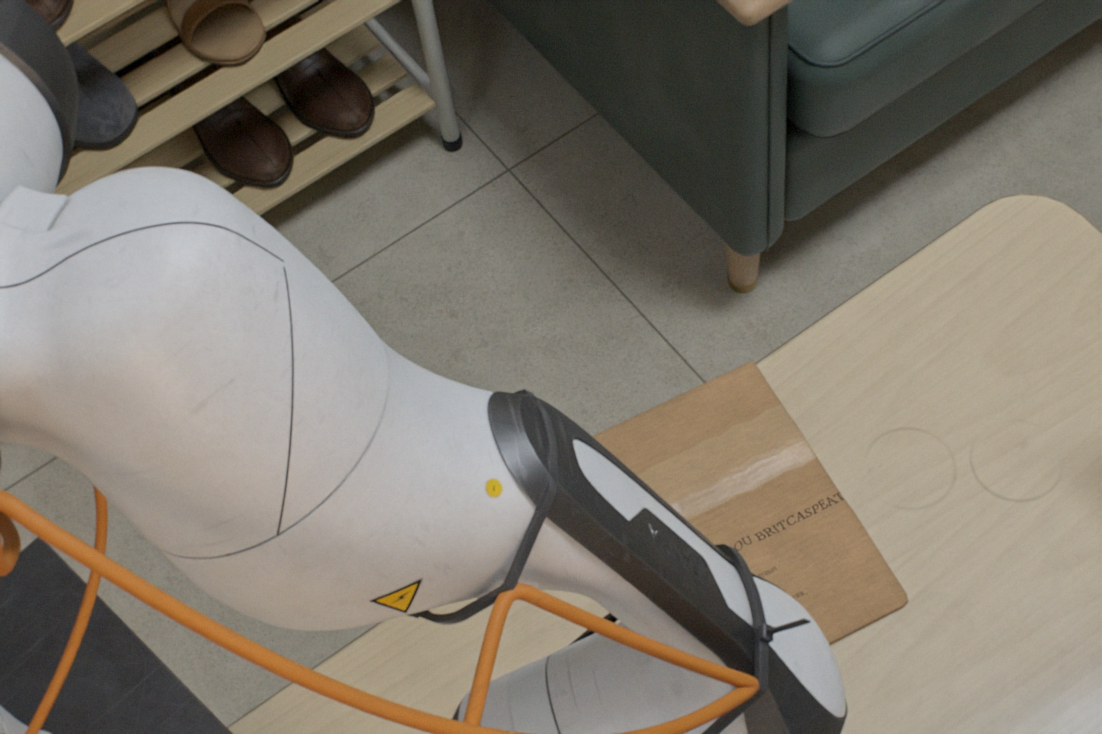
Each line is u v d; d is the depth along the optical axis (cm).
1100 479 127.7
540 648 125.0
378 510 66.7
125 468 62.8
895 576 124.9
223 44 210.4
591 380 221.1
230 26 211.9
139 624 210.2
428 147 240.4
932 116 214.8
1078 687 120.4
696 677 79.2
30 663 123.6
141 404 60.9
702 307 224.8
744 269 220.5
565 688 83.0
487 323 226.3
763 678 78.0
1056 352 132.9
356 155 240.7
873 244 227.2
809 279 225.5
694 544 78.4
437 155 239.6
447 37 249.3
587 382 221.0
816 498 128.3
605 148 237.9
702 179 206.0
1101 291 135.1
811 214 230.2
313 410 63.7
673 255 228.9
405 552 68.0
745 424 131.5
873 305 136.1
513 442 70.4
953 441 130.1
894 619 123.9
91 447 62.5
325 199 237.6
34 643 124.3
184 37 211.1
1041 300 135.1
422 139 241.1
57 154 67.5
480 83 244.9
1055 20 216.8
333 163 227.7
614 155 237.2
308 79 229.1
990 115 235.4
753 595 80.1
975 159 232.2
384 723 123.3
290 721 123.9
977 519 127.0
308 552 66.0
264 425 62.6
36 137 65.5
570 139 239.1
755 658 78.5
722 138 195.0
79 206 62.2
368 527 66.7
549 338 224.5
